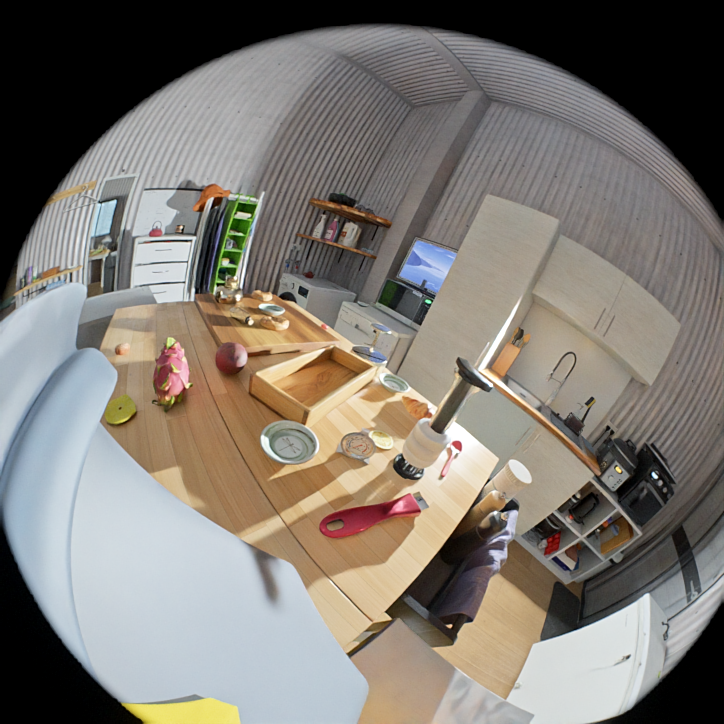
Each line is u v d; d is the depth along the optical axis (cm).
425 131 132.1
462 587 33.7
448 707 12.9
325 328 86.9
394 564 28.6
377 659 19.2
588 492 140.6
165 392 30.1
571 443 109.7
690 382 66.6
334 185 177.1
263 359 56.3
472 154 121.1
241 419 38.5
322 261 245.5
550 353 145.7
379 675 17.1
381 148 162.1
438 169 133.6
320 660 5.1
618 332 89.4
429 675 18.0
